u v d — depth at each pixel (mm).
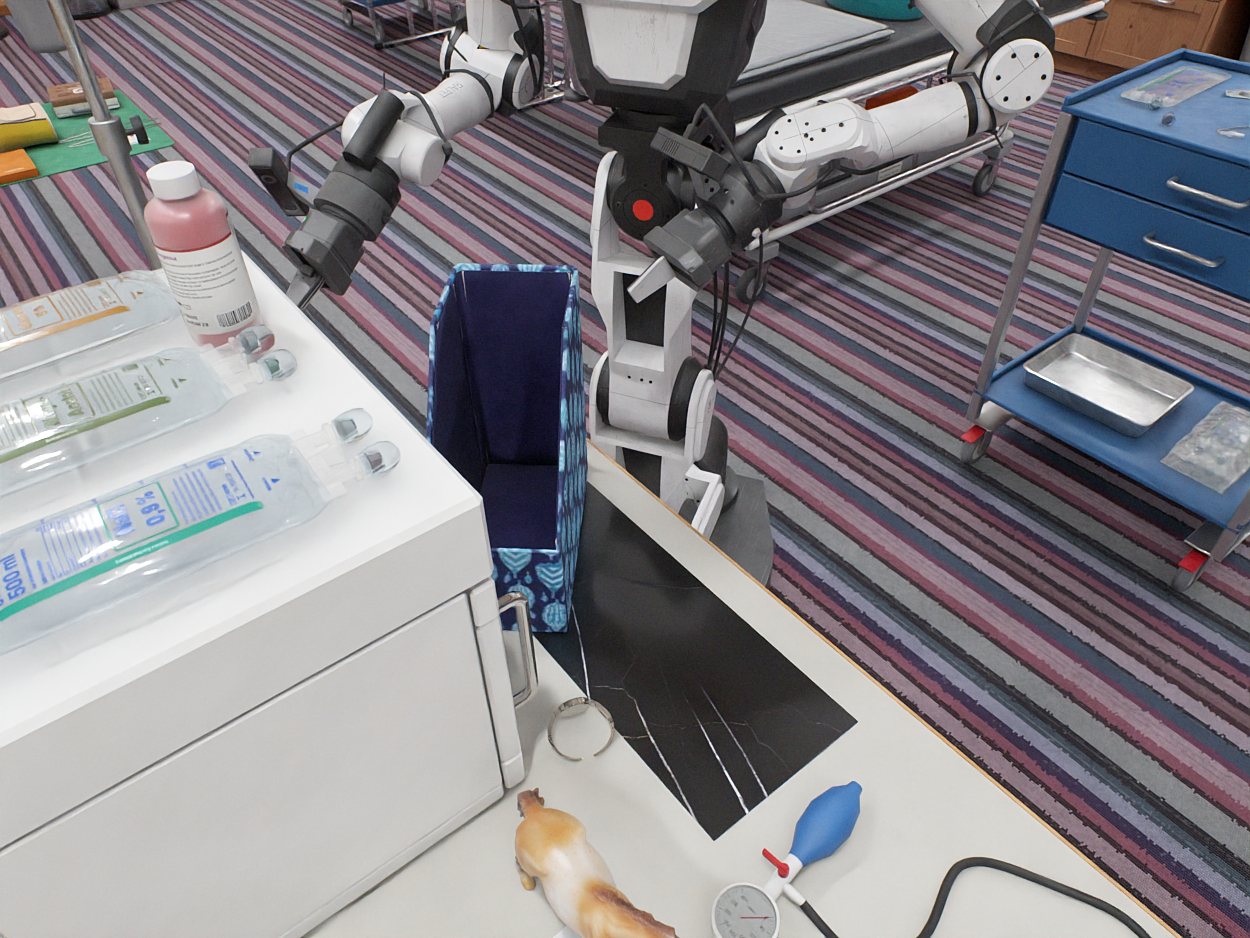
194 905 633
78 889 556
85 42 5136
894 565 2035
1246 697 1762
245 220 3406
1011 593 1968
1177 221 1653
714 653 958
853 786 812
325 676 595
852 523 2138
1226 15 3906
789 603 1955
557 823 691
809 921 753
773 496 2212
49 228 3375
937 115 1056
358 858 732
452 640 660
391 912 764
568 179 3649
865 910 760
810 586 1991
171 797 564
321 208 1119
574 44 1129
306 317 782
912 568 2027
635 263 1321
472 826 820
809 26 2634
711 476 1772
